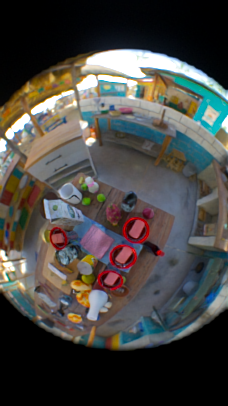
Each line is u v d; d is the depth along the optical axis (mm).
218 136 1240
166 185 1510
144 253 406
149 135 1534
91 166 1241
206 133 731
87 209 473
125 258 275
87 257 350
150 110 974
